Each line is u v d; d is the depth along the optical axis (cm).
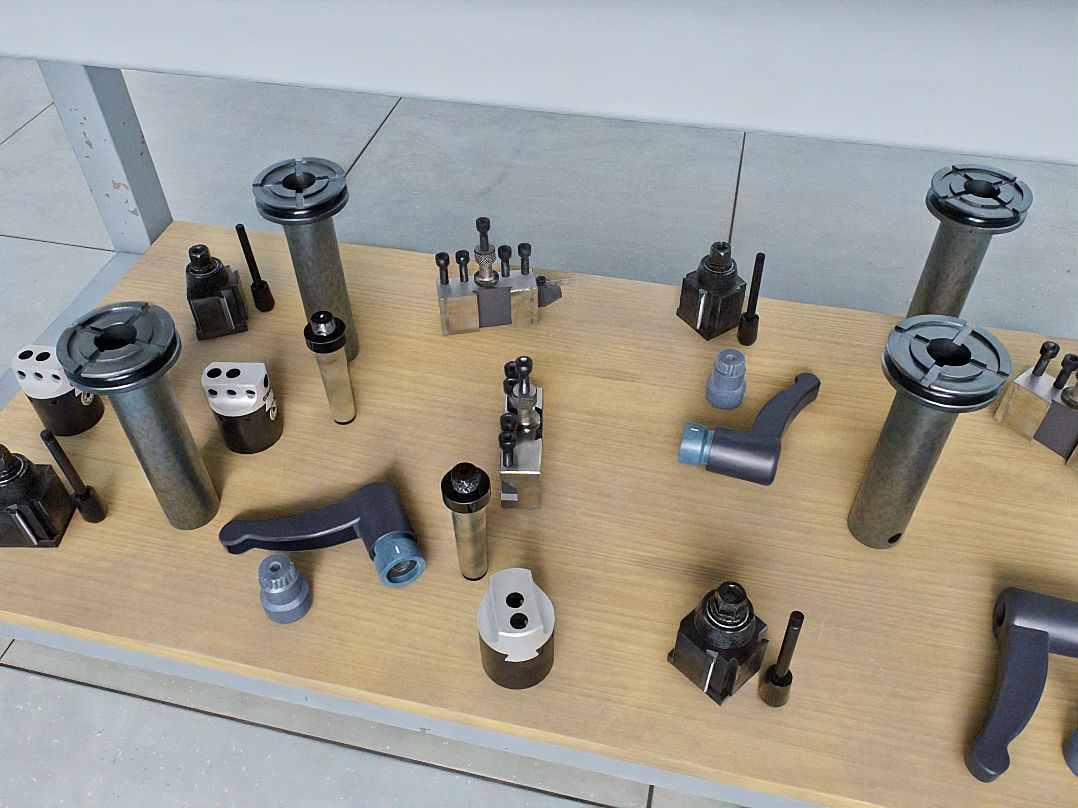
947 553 67.5
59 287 122.5
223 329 85.1
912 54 11.7
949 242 71.4
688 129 150.3
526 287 83.4
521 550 68.2
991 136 12.2
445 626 63.7
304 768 75.7
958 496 71.2
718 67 12.4
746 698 59.6
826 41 11.9
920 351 56.4
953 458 74.0
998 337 84.4
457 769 75.5
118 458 75.3
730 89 12.6
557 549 68.2
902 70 11.9
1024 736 57.5
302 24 13.4
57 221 133.7
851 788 55.4
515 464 68.3
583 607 64.6
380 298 89.8
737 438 70.8
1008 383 80.1
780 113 12.7
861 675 60.6
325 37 13.5
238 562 67.8
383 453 75.3
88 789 74.8
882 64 11.9
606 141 147.9
